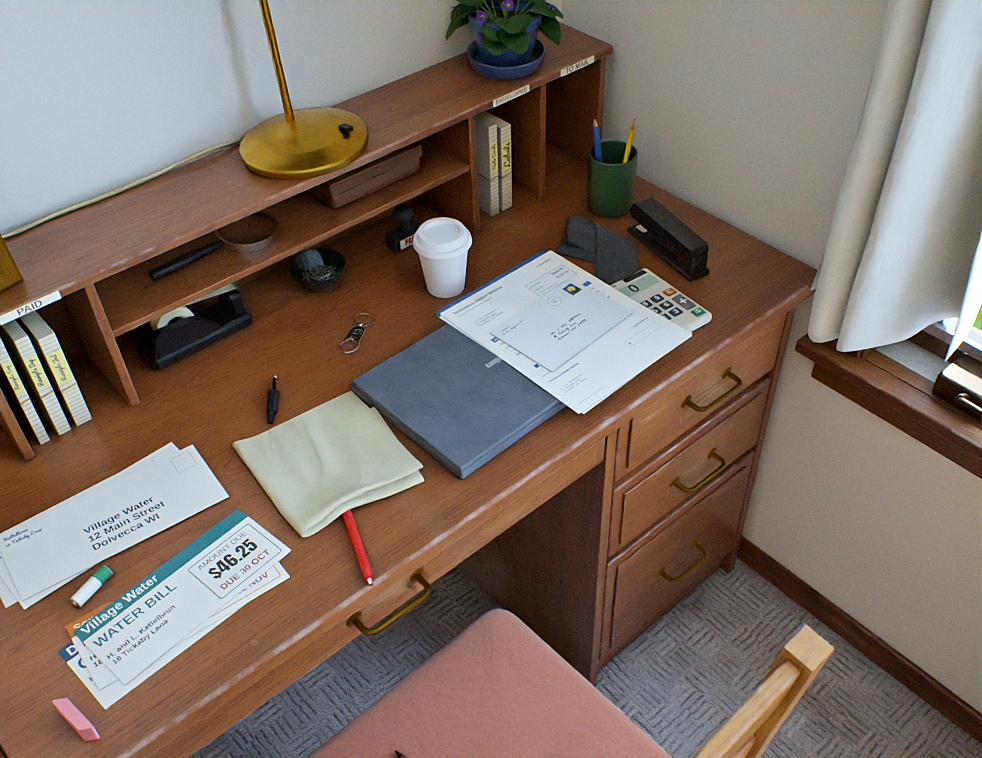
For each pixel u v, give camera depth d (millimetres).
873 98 1081
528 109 1539
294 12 1336
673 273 1472
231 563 1105
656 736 1744
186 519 1156
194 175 1298
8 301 1115
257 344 1378
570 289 1408
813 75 1351
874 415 1560
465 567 1985
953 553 1571
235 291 1375
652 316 1362
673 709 1779
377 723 1275
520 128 1578
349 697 1811
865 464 1626
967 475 1475
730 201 1576
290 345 1375
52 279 1143
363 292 1458
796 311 1580
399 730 1263
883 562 1705
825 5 1287
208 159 1327
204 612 1060
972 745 1714
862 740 1729
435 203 1612
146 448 1240
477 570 1942
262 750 1743
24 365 1187
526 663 1329
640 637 1886
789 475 1784
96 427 1269
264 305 1441
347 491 1161
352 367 1339
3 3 1088
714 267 1480
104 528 1144
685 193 1644
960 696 1715
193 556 1114
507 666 1324
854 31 1273
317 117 1344
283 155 1288
